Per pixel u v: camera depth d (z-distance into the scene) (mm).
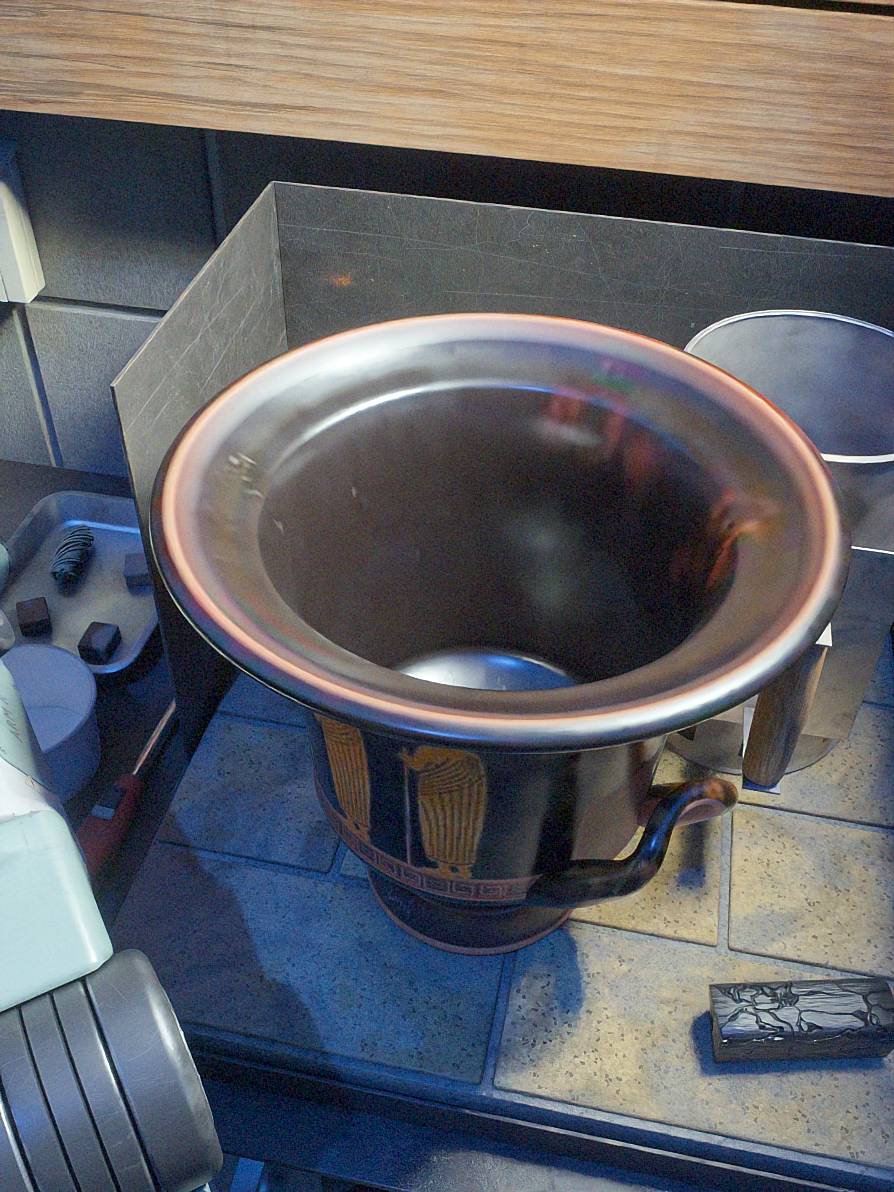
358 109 762
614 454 627
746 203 828
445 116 753
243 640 453
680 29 689
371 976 681
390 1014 664
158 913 710
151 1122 429
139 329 1009
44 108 806
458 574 701
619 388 628
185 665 777
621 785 566
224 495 548
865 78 686
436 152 849
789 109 706
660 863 534
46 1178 415
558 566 685
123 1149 426
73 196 935
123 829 789
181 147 888
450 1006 668
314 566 614
